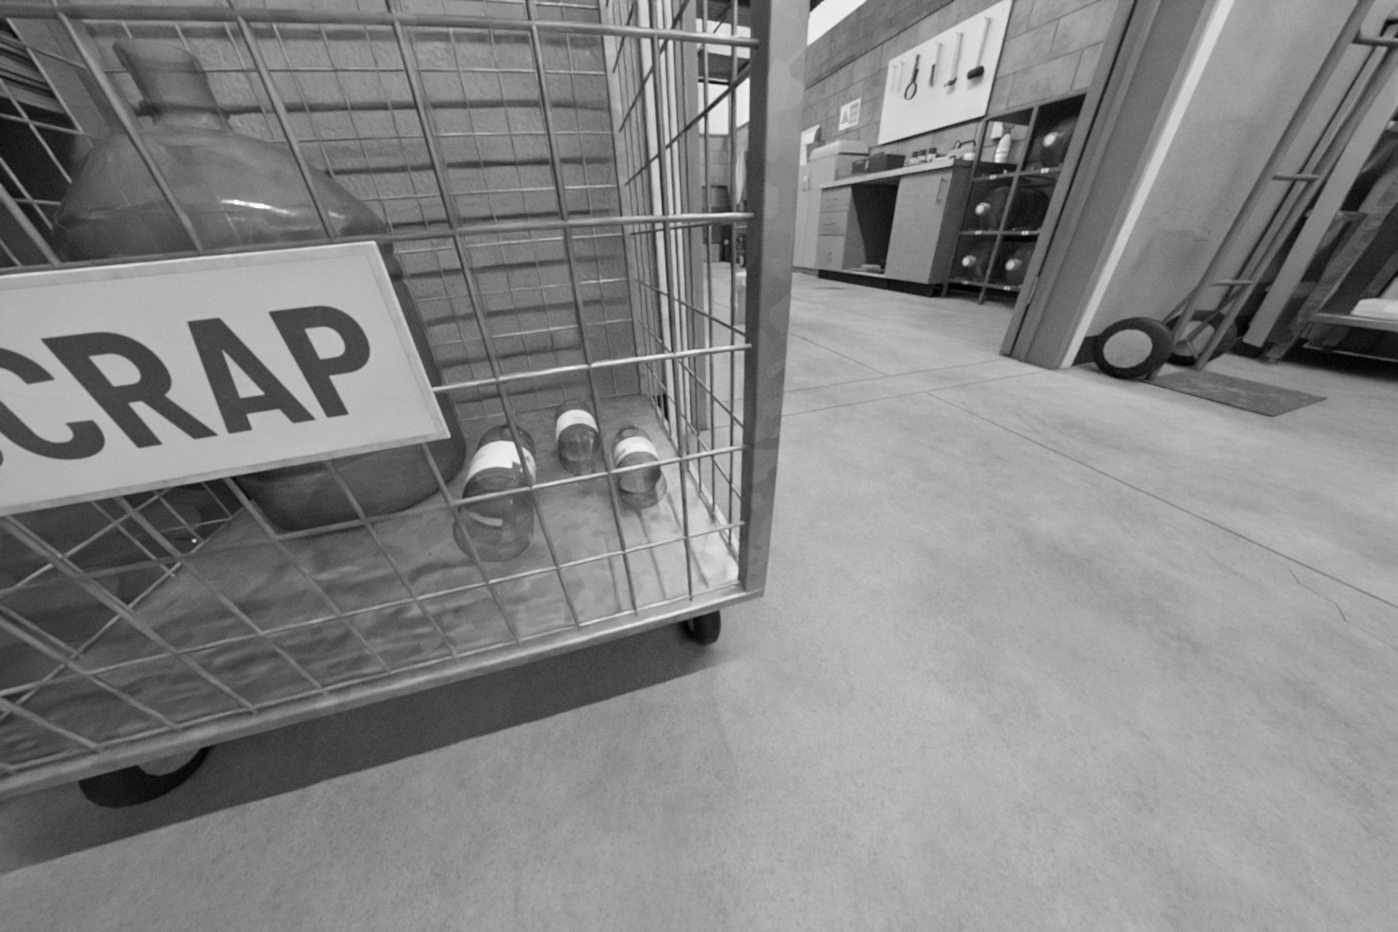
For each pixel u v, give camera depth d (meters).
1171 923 0.236
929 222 2.478
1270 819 0.276
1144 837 0.275
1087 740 0.337
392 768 0.342
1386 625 0.407
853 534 0.607
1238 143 1.019
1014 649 0.422
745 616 0.486
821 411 1.016
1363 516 0.570
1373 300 1.067
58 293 0.129
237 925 0.252
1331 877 0.246
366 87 0.486
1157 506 0.622
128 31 0.376
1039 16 2.057
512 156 0.576
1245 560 0.508
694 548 0.410
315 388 0.173
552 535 0.435
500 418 0.731
